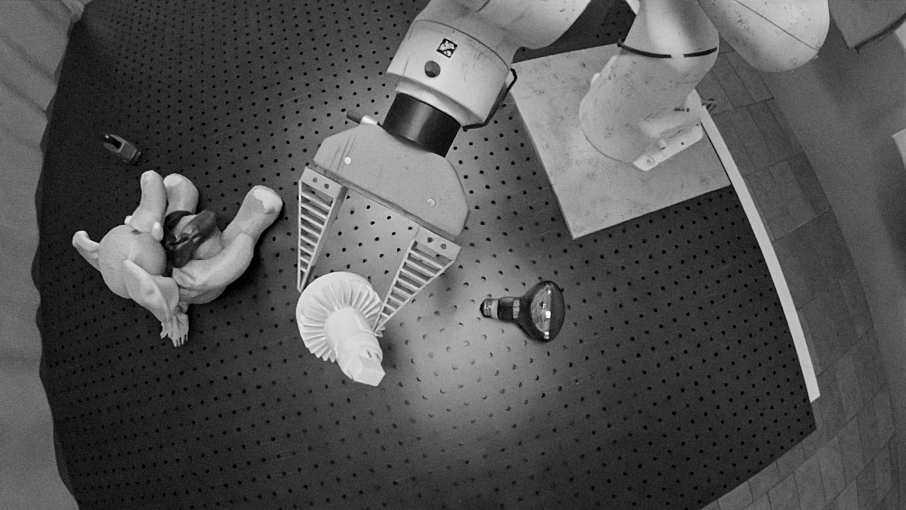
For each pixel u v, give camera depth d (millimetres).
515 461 509
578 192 595
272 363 532
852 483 1114
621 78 492
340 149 313
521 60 664
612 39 685
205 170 602
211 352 532
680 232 594
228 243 526
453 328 552
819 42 256
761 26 269
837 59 1137
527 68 649
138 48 673
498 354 545
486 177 607
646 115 510
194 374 523
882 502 1074
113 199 587
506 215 593
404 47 286
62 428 481
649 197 597
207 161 606
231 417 510
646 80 455
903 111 920
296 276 564
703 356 547
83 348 520
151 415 503
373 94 640
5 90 483
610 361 544
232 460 495
